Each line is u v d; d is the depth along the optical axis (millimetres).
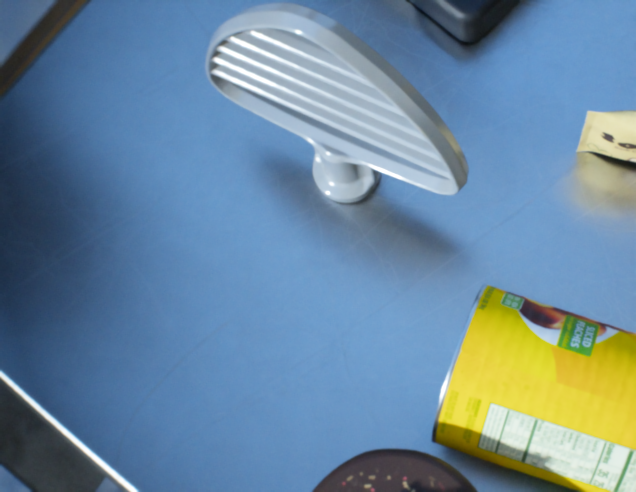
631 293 529
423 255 535
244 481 493
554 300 527
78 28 582
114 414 504
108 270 530
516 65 574
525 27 583
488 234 540
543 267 534
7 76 625
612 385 437
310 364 515
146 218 541
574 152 556
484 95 568
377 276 531
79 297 525
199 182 548
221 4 587
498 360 440
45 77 570
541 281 531
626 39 581
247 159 553
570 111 565
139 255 534
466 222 542
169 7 587
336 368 514
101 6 587
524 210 544
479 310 452
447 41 579
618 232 541
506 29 582
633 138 507
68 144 556
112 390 508
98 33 581
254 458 498
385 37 580
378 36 580
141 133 558
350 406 507
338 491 420
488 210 544
